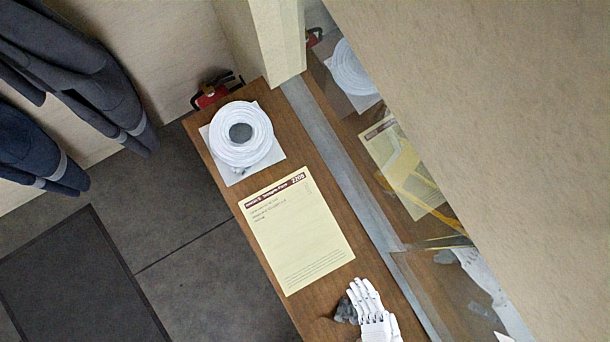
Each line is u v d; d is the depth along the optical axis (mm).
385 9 342
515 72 238
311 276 1282
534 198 288
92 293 2234
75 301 2229
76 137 2000
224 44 1967
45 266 2253
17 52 1124
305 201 1312
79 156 2170
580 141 220
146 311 2222
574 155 230
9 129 1545
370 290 996
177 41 1764
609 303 274
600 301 282
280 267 1286
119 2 1419
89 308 2225
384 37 371
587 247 263
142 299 2234
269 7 956
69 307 2225
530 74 228
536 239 315
